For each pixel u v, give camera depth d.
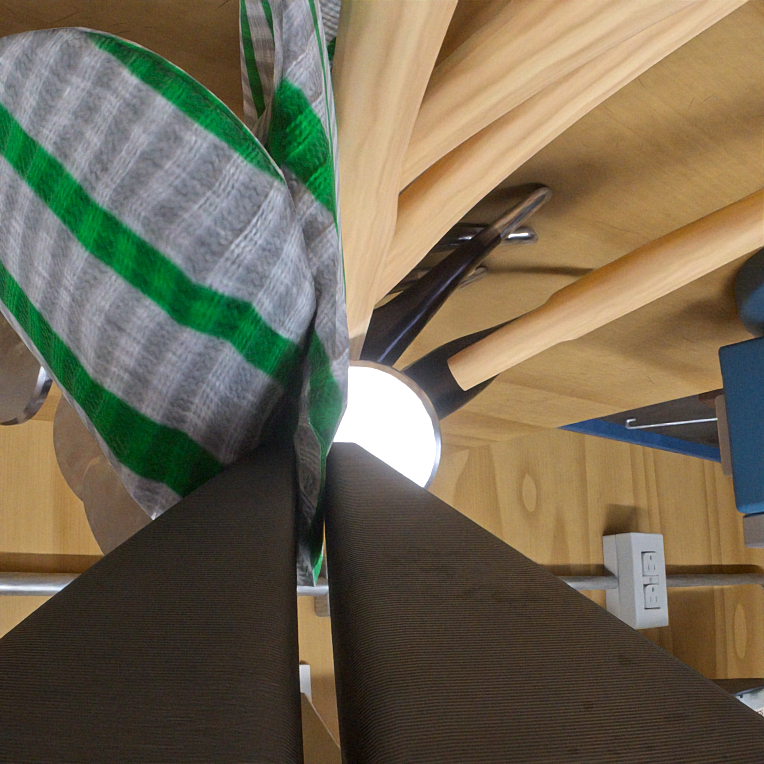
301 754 0.059
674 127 0.247
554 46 0.143
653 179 0.283
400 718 0.060
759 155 0.262
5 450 0.531
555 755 0.057
